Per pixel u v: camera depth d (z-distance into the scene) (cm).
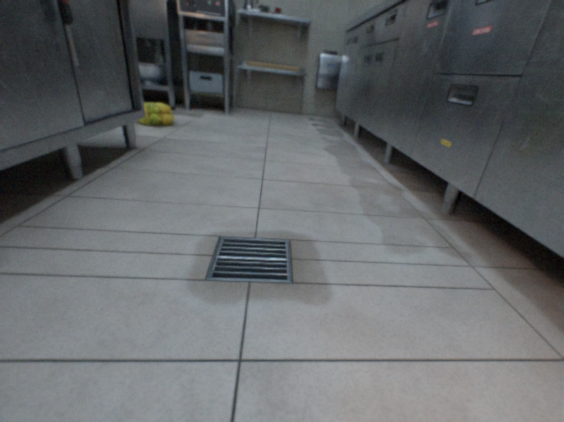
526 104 73.7
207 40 266.9
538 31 71.6
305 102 349.5
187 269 70.0
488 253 93.3
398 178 156.8
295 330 57.0
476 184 89.8
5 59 72.8
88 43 107.8
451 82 105.6
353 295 68.1
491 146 84.6
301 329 57.4
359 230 97.8
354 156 190.6
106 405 41.3
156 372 46.4
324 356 52.5
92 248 73.3
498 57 83.9
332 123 313.7
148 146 159.9
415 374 51.2
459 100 101.7
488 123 86.3
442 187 151.0
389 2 164.5
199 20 268.9
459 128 99.6
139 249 75.0
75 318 53.9
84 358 47.2
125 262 69.8
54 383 43.2
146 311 57.2
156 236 81.2
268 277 72.4
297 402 44.6
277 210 104.8
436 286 74.7
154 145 162.6
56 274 63.7
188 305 59.8
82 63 105.1
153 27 248.5
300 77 336.6
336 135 251.9
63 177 110.2
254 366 49.2
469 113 94.9
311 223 98.5
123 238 78.6
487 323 64.6
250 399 44.3
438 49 115.4
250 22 307.7
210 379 46.4
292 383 47.3
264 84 336.7
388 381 49.4
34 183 102.9
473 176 91.3
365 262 81.4
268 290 66.5
